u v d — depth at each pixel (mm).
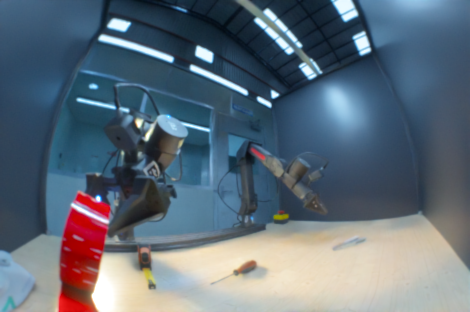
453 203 119
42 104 207
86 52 397
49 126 280
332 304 153
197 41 6034
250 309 178
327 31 6680
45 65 158
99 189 179
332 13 5587
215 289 241
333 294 179
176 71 1740
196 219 1522
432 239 170
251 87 7788
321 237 526
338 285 202
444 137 169
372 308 102
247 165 796
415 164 456
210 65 6263
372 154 652
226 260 393
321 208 476
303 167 534
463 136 84
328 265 295
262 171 2359
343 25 5995
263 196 2254
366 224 554
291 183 559
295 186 547
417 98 296
